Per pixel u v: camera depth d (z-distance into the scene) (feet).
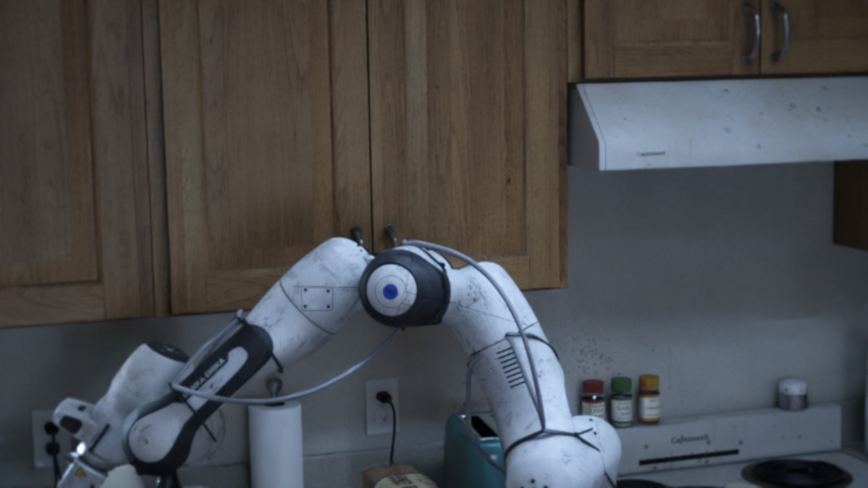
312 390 5.993
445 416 9.572
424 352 9.470
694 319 10.061
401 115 8.078
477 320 6.164
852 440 10.510
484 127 8.243
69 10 7.471
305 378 9.241
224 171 7.818
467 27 8.138
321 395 9.288
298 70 7.870
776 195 10.141
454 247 8.292
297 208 7.964
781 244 10.202
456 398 9.581
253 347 6.264
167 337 8.933
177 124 7.700
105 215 7.642
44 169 7.521
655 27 8.508
